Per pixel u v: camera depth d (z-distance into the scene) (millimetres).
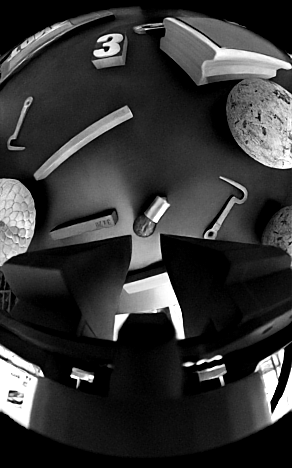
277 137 51
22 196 105
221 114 95
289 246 95
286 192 124
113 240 69
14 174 125
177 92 88
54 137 109
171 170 128
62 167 126
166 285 200
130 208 148
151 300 219
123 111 89
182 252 60
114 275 66
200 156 119
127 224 156
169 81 81
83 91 85
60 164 125
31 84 63
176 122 105
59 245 174
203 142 112
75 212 151
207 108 94
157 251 172
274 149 60
